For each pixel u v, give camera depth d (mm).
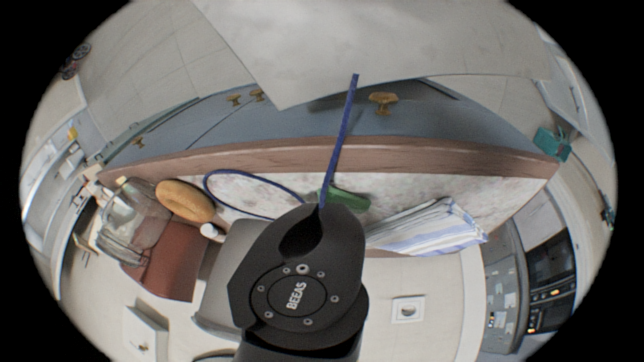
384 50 89
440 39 66
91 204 872
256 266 85
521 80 379
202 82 754
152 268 265
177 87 760
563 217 406
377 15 61
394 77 108
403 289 351
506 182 135
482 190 153
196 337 252
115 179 249
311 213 135
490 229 236
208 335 266
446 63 84
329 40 88
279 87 128
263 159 158
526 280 592
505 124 172
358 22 70
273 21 72
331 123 186
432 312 281
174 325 270
